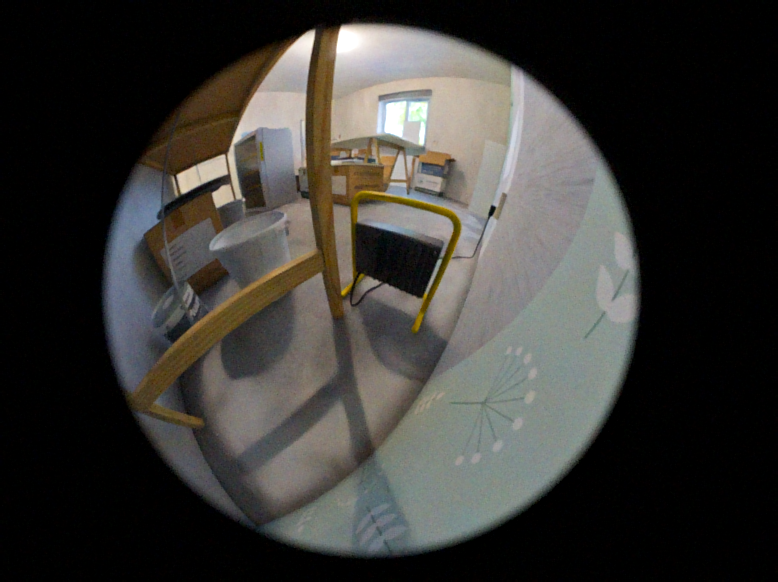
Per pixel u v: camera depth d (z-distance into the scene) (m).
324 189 0.171
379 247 0.312
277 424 0.184
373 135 1.029
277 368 0.268
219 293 0.401
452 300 0.443
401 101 1.511
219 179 0.285
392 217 0.981
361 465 0.142
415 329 0.347
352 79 1.037
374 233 0.297
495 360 0.092
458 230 0.221
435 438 0.083
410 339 0.345
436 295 0.455
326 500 0.068
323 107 0.087
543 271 0.073
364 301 0.423
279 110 1.358
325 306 0.402
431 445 0.078
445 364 0.235
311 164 0.140
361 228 0.305
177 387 0.129
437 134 1.654
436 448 0.070
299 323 0.357
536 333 0.057
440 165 1.789
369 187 1.213
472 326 0.219
